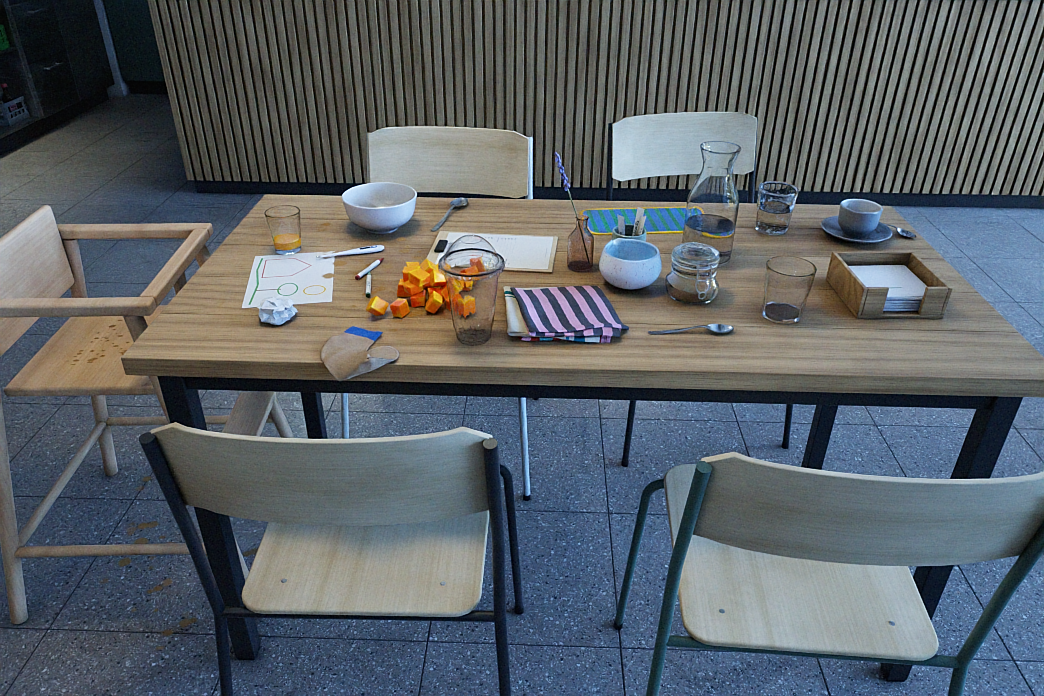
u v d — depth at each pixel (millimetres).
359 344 1216
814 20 3353
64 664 1583
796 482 867
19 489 2027
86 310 1361
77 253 1683
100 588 1751
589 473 2096
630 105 3548
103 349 1585
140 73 5443
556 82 3528
